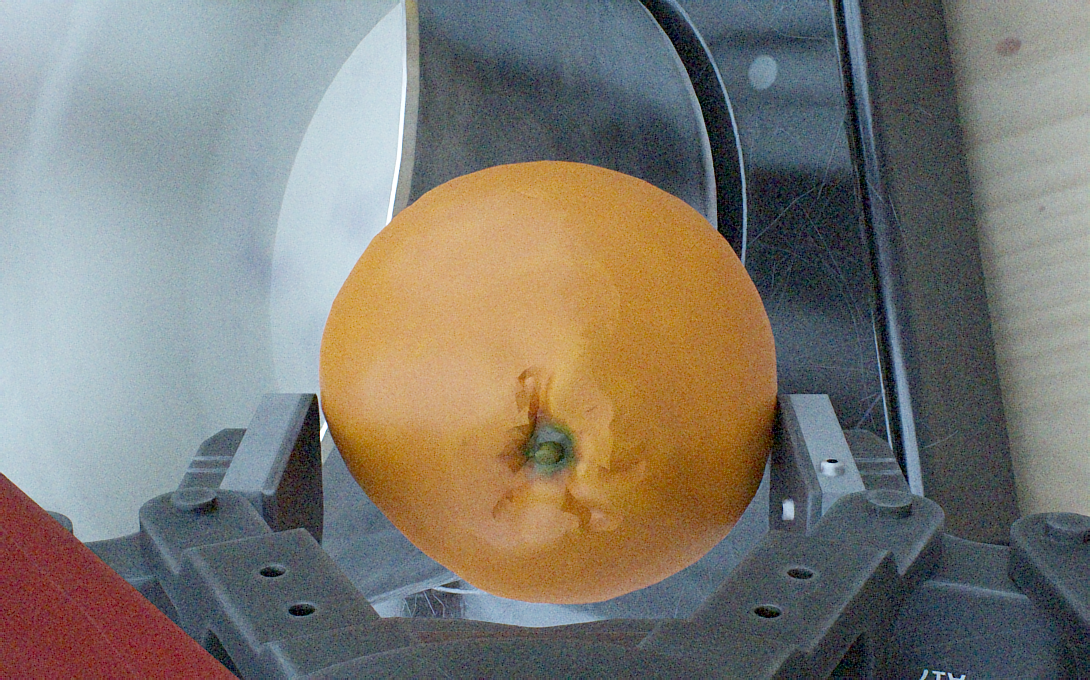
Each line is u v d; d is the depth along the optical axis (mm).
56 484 560
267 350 635
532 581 227
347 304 232
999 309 529
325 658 152
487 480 218
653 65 500
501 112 417
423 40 393
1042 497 513
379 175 609
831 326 489
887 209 489
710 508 227
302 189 635
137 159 609
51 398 579
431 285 222
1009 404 523
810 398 238
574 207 224
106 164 603
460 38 406
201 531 196
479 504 220
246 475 213
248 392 624
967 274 511
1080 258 514
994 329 529
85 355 593
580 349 214
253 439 225
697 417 221
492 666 113
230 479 212
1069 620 179
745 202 513
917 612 196
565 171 231
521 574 226
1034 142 527
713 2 529
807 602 167
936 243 502
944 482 476
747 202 513
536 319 216
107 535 551
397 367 221
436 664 113
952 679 197
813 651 159
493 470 217
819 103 500
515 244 221
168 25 594
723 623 163
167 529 196
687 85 519
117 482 572
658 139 487
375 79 616
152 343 609
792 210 502
